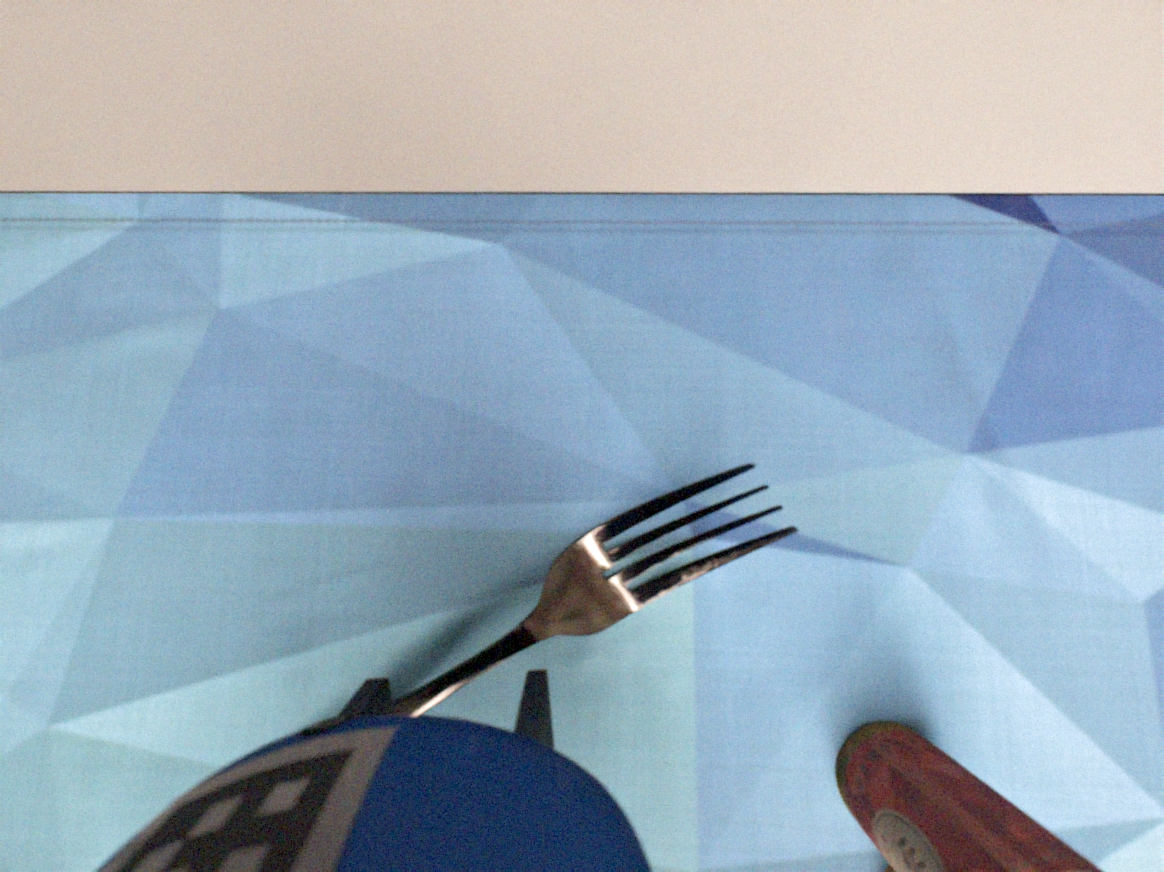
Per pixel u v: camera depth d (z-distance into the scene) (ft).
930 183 0.379
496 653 0.321
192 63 0.284
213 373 0.394
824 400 0.374
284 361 0.393
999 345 0.375
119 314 0.403
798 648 0.351
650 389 0.380
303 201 0.411
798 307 0.385
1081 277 0.380
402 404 0.385
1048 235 0.386
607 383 0.382
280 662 0.362
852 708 0.345
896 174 0.369
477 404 0.383
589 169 0.372
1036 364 0.373
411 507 0.374
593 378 0.383
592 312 0.390
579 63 0.278
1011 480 0.362
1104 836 0.329
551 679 0.354
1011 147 0.337
